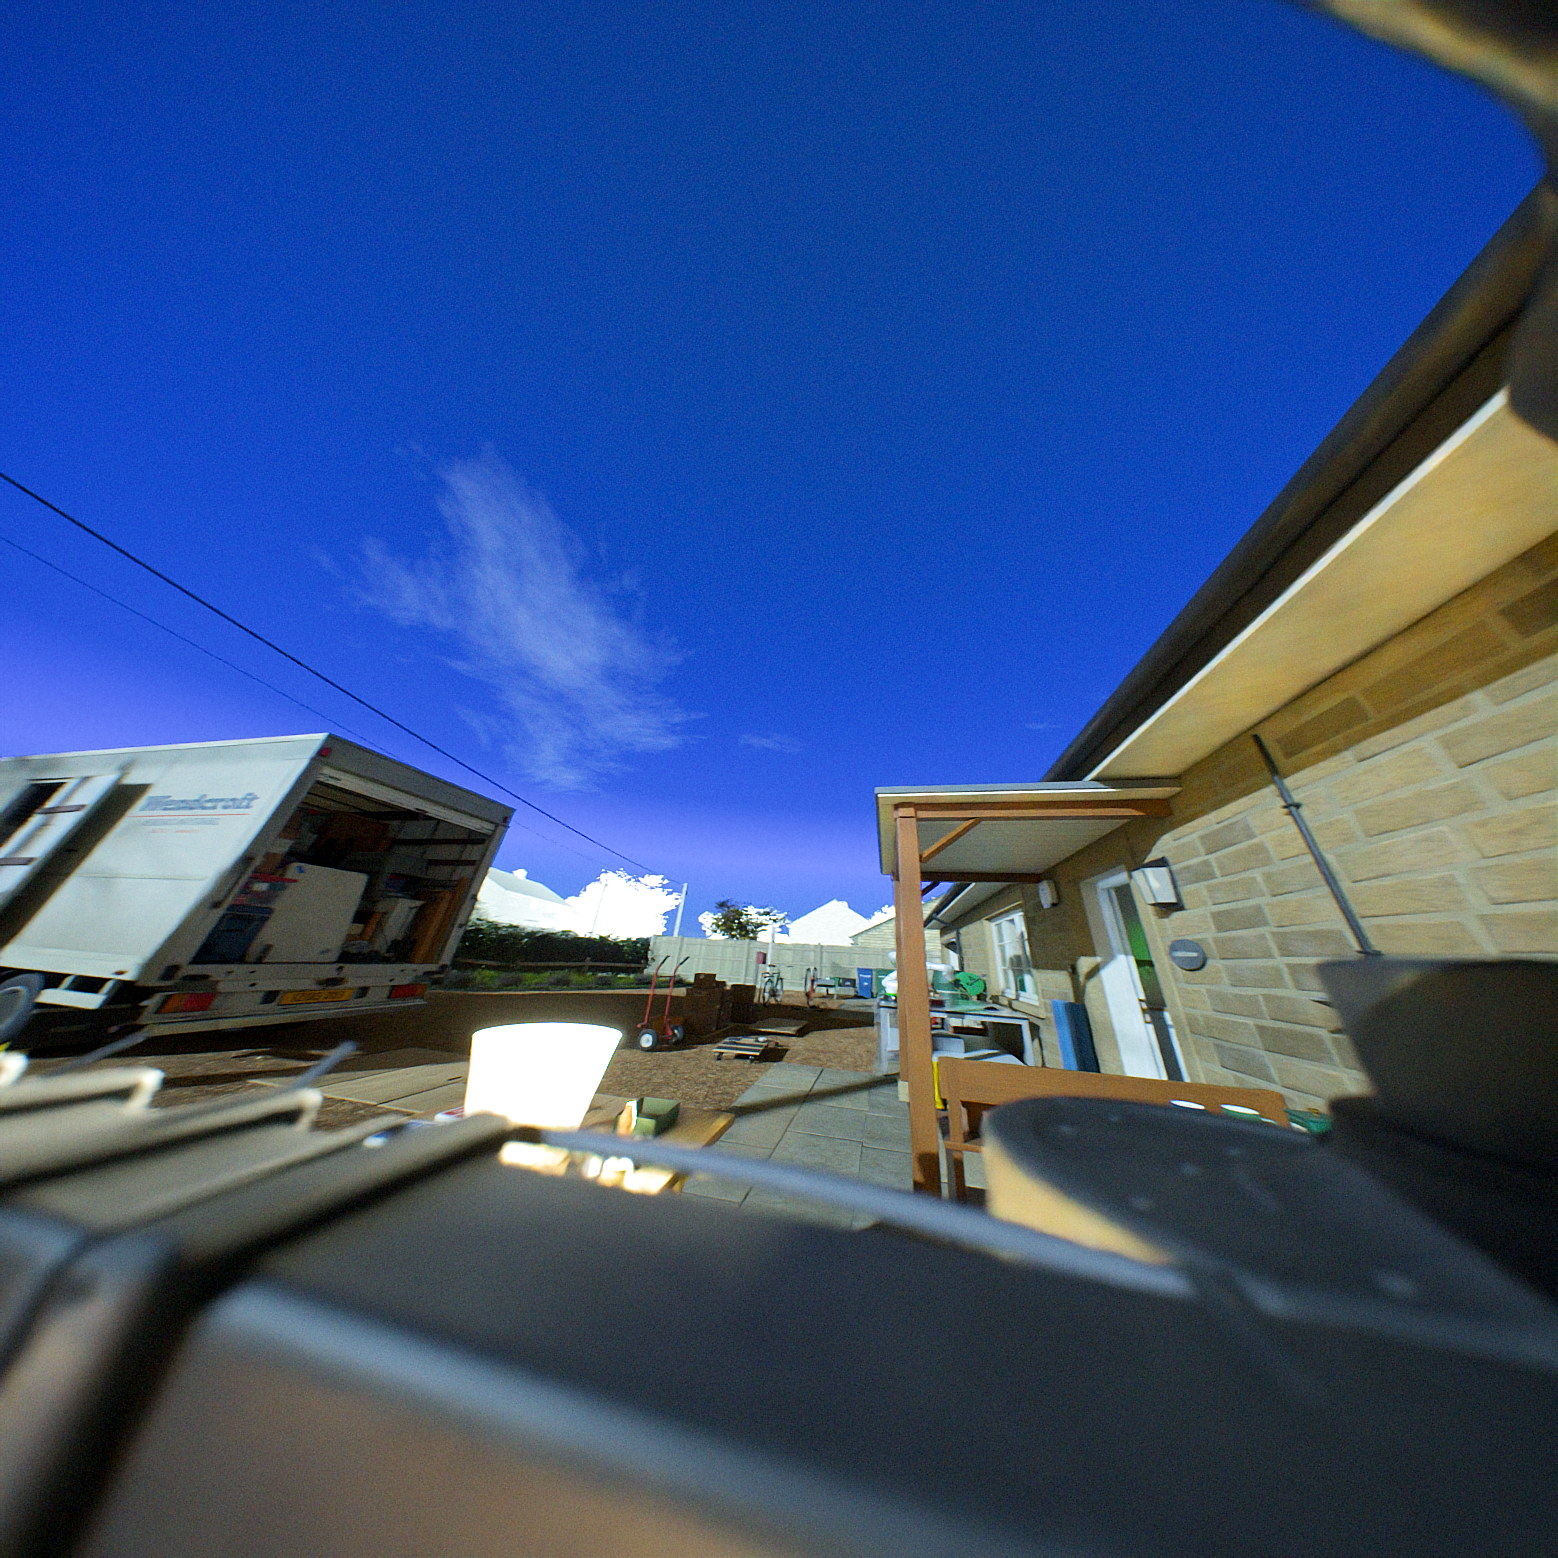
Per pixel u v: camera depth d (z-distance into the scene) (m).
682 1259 0.065
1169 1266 0.070
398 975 4.439
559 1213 0.074
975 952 7.095
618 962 14.866
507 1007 6.931
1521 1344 0.062
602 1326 0.053
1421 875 1.166
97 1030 3.395
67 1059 3.201
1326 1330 0.059
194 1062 3.309
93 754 4.643
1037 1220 0.101
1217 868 1.881
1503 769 1.006
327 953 4.110
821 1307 0.057
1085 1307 0.060
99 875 3.614
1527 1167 0.075
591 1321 0.053
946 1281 0.064
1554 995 0.079
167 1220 0.059
